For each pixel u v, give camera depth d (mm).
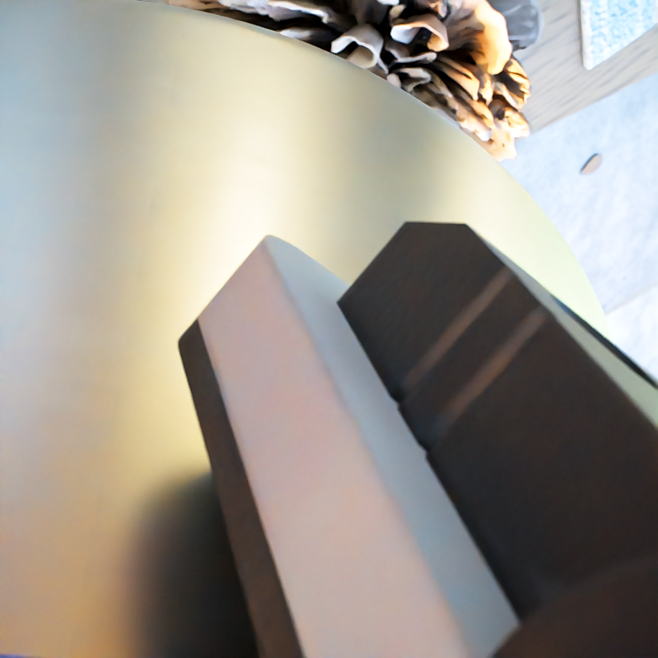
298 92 104
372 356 59
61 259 81
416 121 110
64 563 63
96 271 81
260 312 60
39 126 92
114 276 81
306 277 65
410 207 99
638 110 2121
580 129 2056
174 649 61
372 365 58
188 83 100
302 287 62
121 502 67
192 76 100
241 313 62
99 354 75
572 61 544
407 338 57
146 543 65
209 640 62
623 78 572
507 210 111
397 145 105
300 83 105
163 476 69
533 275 107
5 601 61
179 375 75
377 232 94
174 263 83
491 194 110
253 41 107
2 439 69
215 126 96
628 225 2314
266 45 107
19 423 70
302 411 52
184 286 81
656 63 580
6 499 66
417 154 106
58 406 71
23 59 100
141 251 83
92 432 70
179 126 95
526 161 2020
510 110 373
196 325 66
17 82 97
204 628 63
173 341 77
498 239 106
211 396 59
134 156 91
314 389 52
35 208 85
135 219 85
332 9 379
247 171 93
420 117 111
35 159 89
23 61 99
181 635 62
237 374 58
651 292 2510
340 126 102
